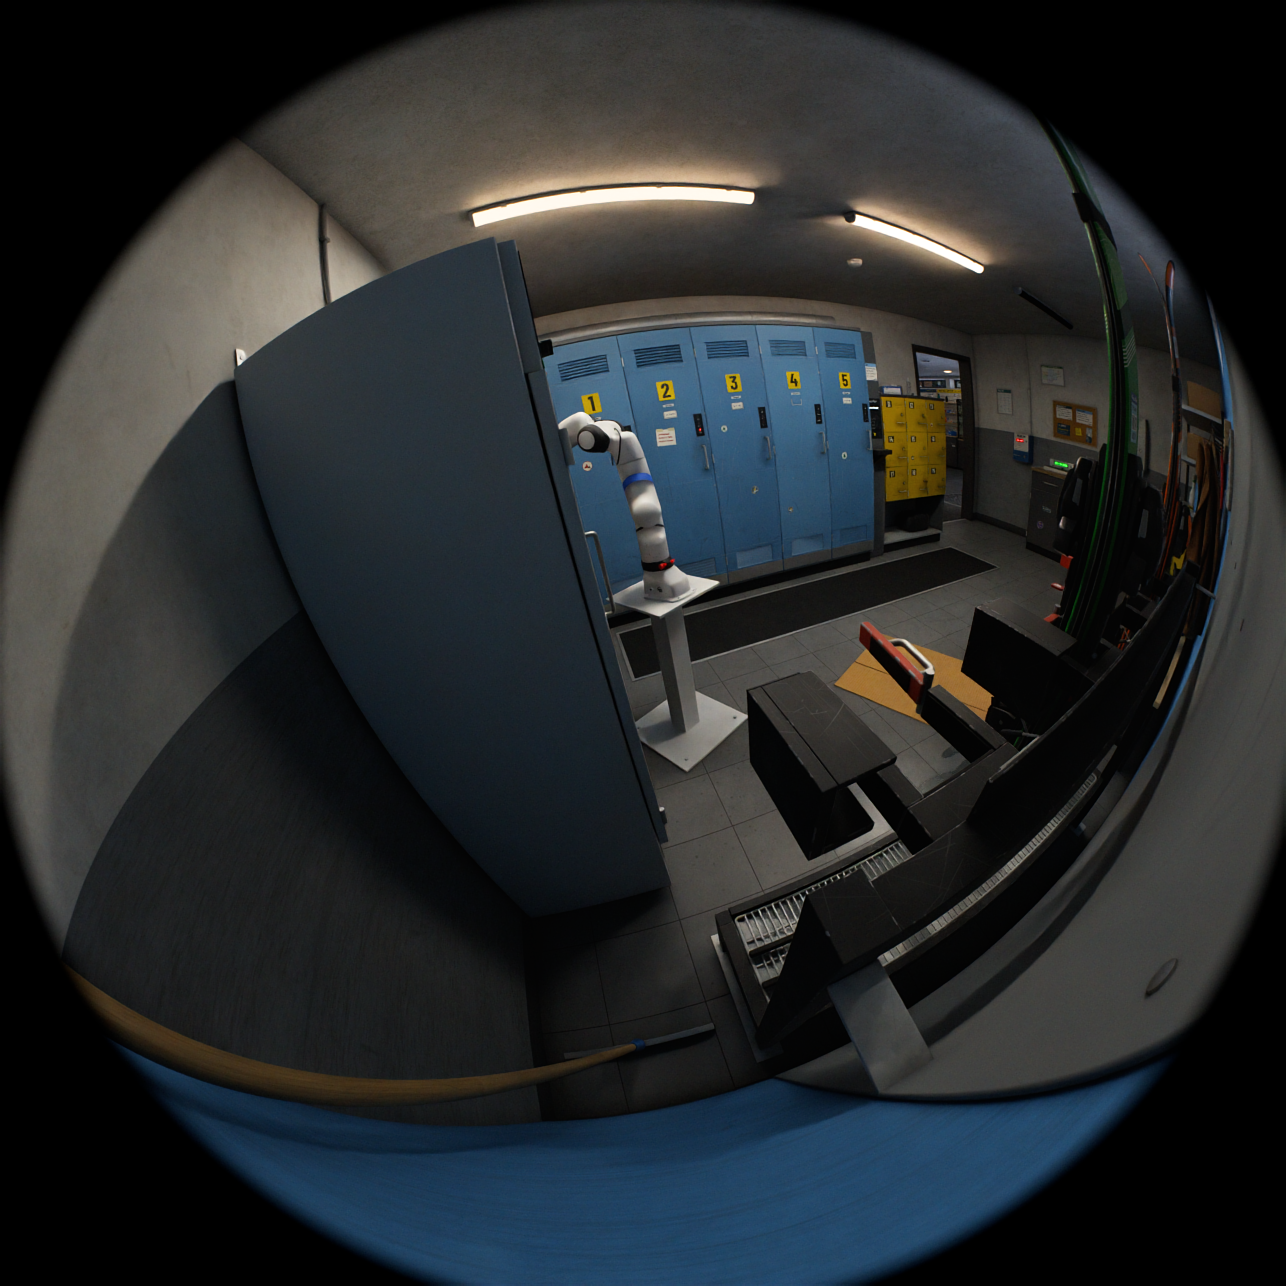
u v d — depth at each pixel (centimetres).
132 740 16.4
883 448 283.6
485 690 71.6
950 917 70.1
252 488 42.6
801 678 38.2
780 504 282.1
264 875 31.2
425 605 61.4
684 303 238.2
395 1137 13.1
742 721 189.9
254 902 27.3
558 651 71.3
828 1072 27.5
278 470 42.9
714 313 225.2
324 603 55.9
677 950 104.9
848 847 121.9
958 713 33.2
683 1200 5.1
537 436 53.4
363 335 37.6
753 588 317.7
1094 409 166.6
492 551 60.2
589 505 254.0
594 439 123.6
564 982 99.2
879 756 27.7
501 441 52.4
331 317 33.8
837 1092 17.0
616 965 103.1
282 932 29.4
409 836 72.4
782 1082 40.9
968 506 390.4
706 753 176.9
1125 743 64.4
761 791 153.6
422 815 81.1
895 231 98.3
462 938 74.2
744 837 137.1
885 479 298.6
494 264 37.8
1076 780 20.1
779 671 219.4
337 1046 25.3
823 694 35.5
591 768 86.6
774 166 68.0
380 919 51.3
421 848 75.2
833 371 236.2
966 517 400.3
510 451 53.5
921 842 25.1
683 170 74.4
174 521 25.2
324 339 35.4
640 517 132.8
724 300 240.8
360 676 63.9
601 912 120.9
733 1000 87.1
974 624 43.0
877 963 17.9
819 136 43.7
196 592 30.3
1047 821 21.8
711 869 128.6
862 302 239.0
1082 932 10.1
